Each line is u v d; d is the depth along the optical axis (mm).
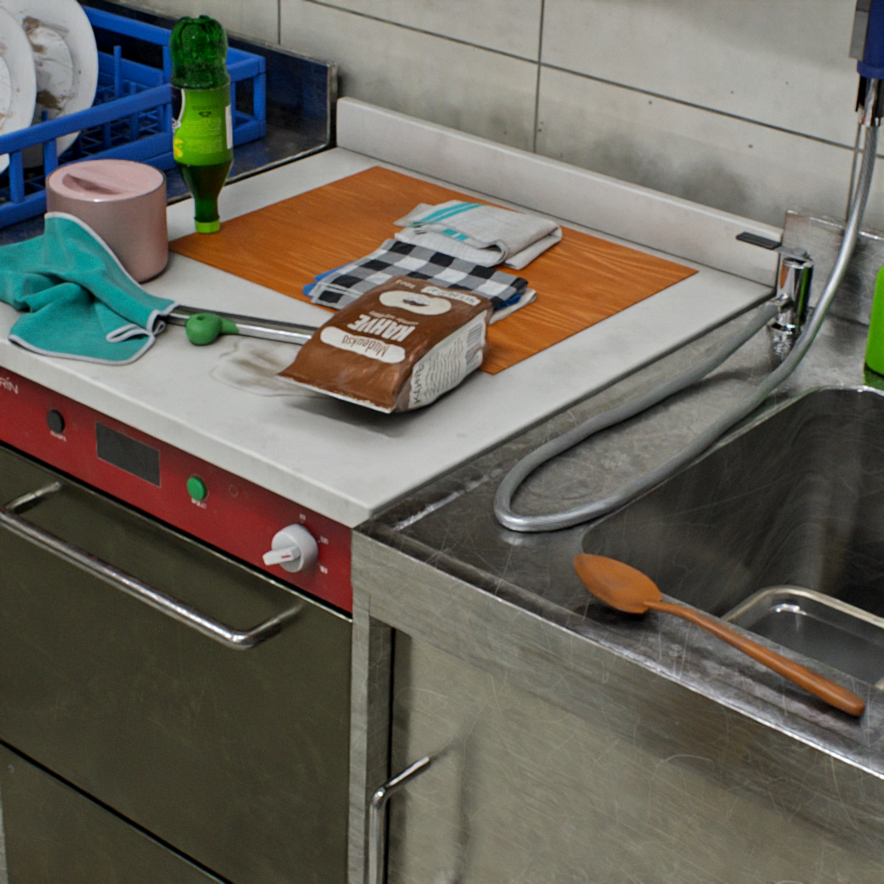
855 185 2059
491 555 1638
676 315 2050
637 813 1607
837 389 1944
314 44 2481
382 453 1765
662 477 1751
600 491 1739
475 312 1863
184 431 1808
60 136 2217
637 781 1595
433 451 1772
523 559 1634
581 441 1820
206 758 2008
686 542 1825
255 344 1954
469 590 1593
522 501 1719
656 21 2148
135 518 1951
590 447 1810
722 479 1844
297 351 1943
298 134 2497
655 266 2156
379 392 1772
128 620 2016
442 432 1804
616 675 1521
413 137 2375
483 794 1720
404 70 2401
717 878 1574
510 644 1584
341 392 1779
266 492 1807
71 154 2376
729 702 1459
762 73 2085
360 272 2065
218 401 1843
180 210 2258
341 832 1906
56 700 2151
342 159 2423
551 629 1549
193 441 1804
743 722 1455
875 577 2000
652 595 1572
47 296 1960
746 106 2111
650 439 1828
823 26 2022
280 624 1858
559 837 1676
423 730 1742
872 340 1962
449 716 1714
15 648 2169
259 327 1961
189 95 2107
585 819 1649
